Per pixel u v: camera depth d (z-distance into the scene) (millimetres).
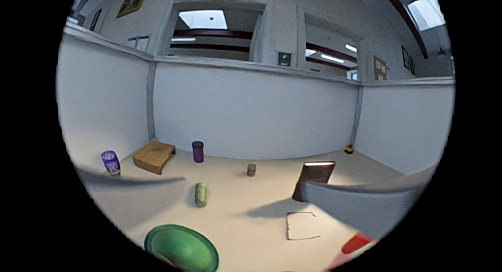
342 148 855
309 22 1001
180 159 581
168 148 565
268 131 772
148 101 643
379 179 303
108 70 281
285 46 875
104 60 244
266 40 848
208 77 733
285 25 879
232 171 593
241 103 755
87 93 145
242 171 606
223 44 4279
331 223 179
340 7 954
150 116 637
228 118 744
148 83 639
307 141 807
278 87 783
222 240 144
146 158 383
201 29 2960
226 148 738
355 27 968
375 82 680
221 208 304
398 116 423
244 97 757
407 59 1186
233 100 749
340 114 847
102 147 184
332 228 152
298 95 799
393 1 562
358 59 1098
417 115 249
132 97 486
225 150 737
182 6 844
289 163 720
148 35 752
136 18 737
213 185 441
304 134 803
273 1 854
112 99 316
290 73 765
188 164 559
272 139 775
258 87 768
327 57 4064
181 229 135
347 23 955
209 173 531
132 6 710
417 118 244
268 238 168
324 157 760
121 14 674
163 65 692
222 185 456
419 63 1163
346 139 860
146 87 631
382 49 1031
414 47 1085
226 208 309
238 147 747
